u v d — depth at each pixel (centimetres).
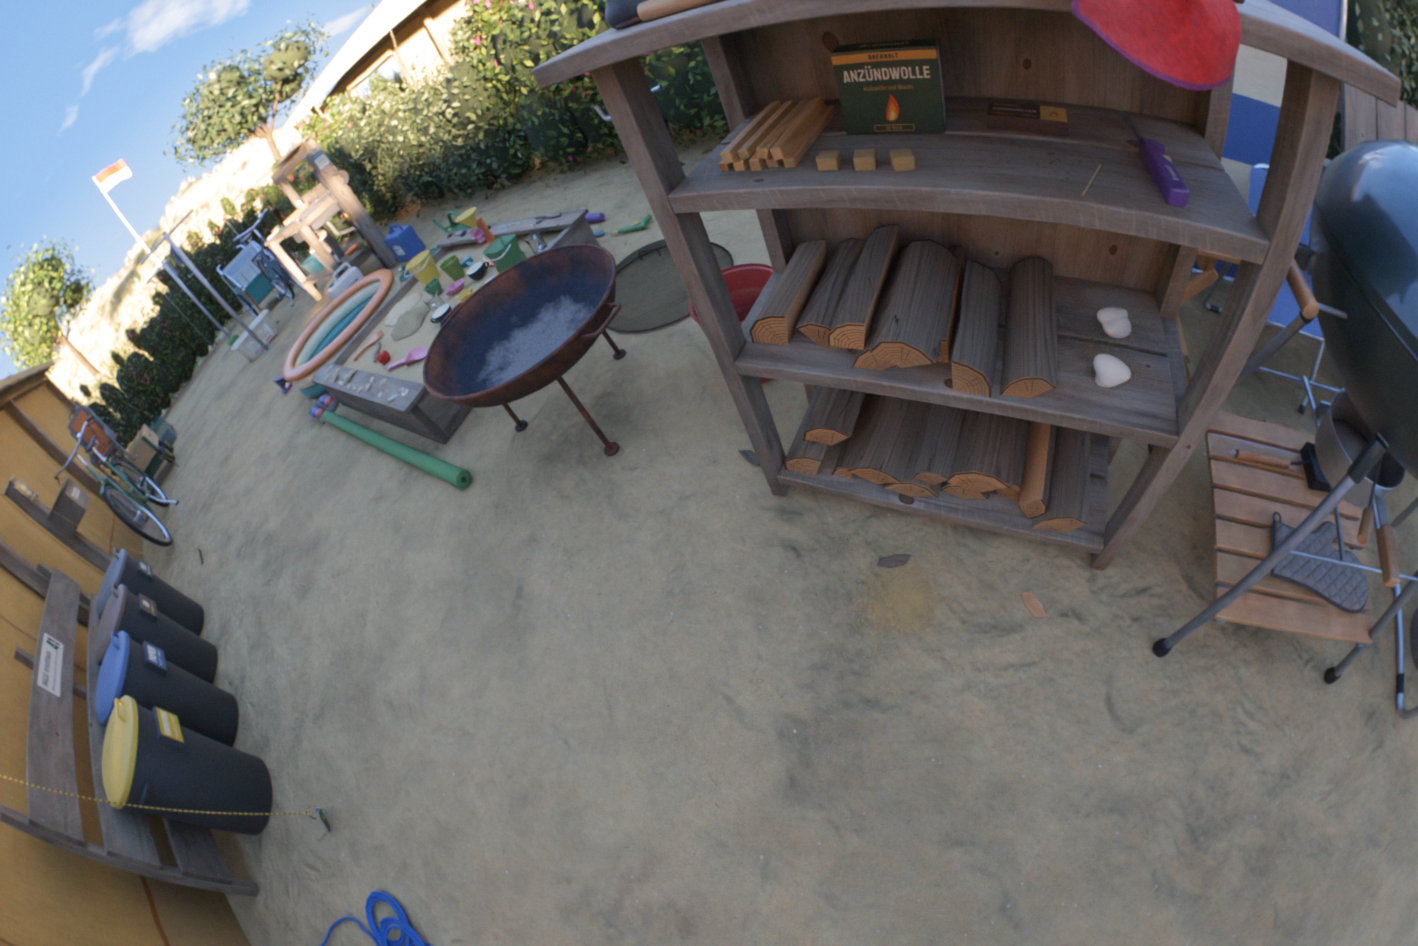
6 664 55.6
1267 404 88.5
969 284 74.6
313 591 159.2
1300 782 40.7
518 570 135.9
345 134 382.2
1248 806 45.4
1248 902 32.4
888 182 50.3
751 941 66.5
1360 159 21.1
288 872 88.8
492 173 338.1
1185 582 78.0
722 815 84.1
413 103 310.3
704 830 83.0
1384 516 31.6
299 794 106.5
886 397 109.7
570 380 180.6
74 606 110.0
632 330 185.3
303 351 281.5
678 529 128.5
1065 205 40.8
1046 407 64.1
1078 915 50.1
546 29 226.4
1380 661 40.4
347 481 194.3
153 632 124.7
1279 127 22.7
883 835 73.4
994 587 94.9
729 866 77.2
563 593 126.9
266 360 381.2
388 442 187.2
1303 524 41.2
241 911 78.1
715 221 220.6
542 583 130.8
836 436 104.7
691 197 62.6
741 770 88.9
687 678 104.3
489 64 268.8
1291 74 17.7
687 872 78.2
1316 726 44.9
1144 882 48.1
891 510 113.4
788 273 89.7
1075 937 47.5
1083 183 41.3
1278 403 86.9
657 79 235.5
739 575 116.0
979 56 55.5
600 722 103.1
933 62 47.9
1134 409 58.6
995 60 54.8
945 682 87.2
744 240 202.8
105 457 226.4
